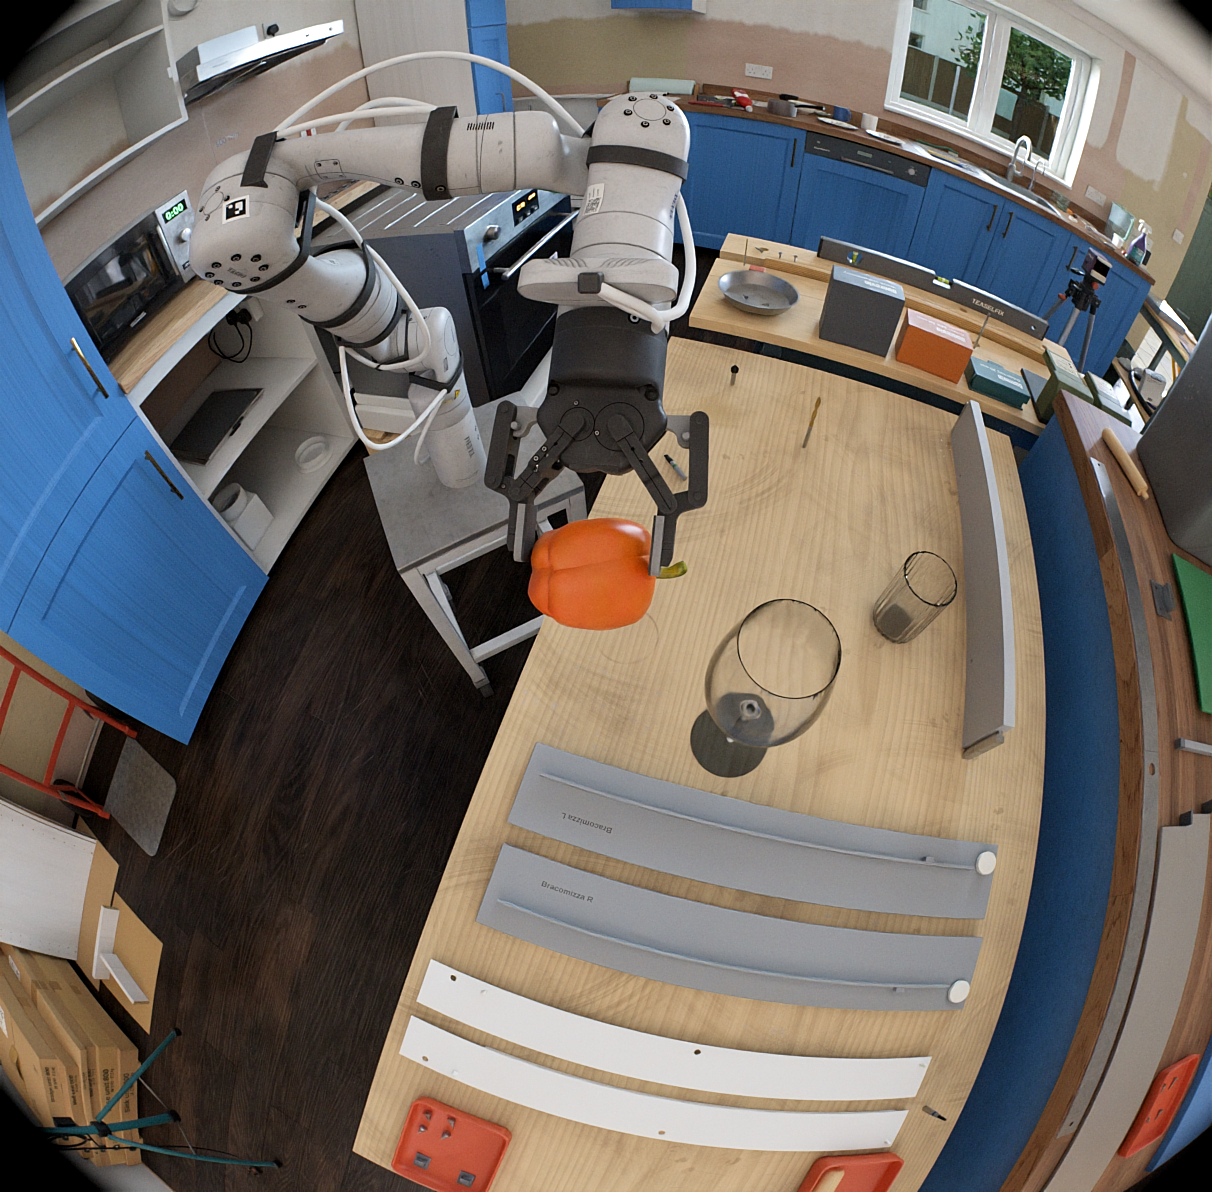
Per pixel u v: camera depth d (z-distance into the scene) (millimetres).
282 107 1093
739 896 436
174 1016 742
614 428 323
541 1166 274
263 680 1349
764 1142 281
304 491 1586
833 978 373
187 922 935
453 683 1362
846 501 666
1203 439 387
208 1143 463
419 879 1099
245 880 1041
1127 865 295
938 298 956
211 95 763
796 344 828
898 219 1924
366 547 1583
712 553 625
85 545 738
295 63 980
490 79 1467
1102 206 1525
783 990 372
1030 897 447
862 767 495
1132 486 525
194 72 469
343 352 542
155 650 1012
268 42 592
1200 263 2472
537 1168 272
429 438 805
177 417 1311
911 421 753
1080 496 580
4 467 459
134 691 936
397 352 651
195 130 814
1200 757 321
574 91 2184
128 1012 680
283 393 1302
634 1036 357
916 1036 336
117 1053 488
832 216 2056
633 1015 377
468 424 815
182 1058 657
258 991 871
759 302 860
